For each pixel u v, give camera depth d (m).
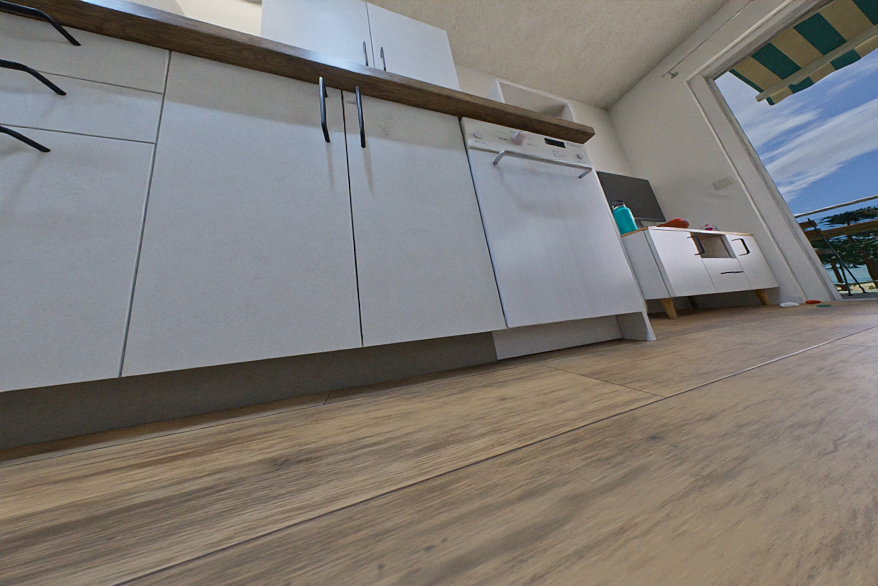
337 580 0.092
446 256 0.419
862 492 0.110
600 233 0.567
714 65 1.411
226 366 0.328
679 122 1.556
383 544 0.106
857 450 0.137
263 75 0.403
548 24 1.344
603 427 0.187
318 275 0.340
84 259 0.265
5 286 0.240
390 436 0.203
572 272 0.499
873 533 0.092
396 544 0.105
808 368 0.275
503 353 0.472
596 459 0.150
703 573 0.084
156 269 0.283
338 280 0.348
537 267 0.471
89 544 0.120
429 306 0.382
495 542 0.102
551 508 0.117
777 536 0.094
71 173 0.283
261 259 0.323
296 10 0.784
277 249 0.333
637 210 1.498
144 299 0.272
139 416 0.288
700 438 0.162
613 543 0.097
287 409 0.295
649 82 1.692
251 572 0.099
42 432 0.261
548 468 0.145
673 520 0.105
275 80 0.408
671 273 0.938
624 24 1.378
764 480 0.122
